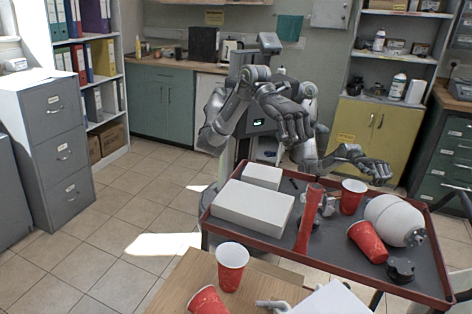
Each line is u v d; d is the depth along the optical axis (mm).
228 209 985
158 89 3014
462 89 2015
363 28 2475
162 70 2905
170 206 2358
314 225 913
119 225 2156
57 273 1768
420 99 2256
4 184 1780
